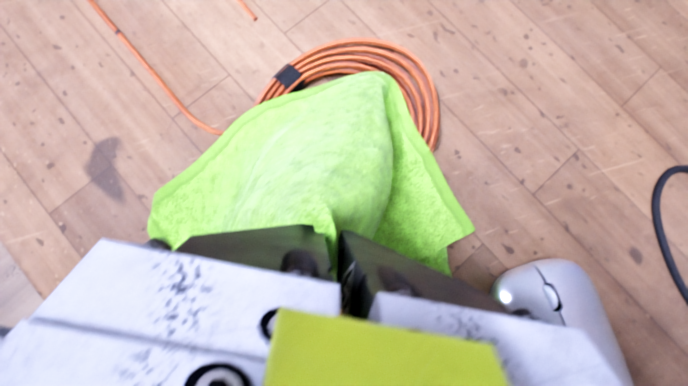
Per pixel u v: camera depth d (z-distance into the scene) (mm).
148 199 228
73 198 226
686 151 248
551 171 241
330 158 169
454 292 92
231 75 245
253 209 164
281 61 248
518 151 243
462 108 247
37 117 235
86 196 227
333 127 195
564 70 255
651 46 262
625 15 266
